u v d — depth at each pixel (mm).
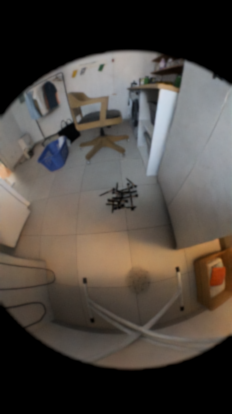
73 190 1004
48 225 825
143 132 1130
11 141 961
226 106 117
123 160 1208
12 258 323
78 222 853
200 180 397
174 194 681
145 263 723
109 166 1157
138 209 918
